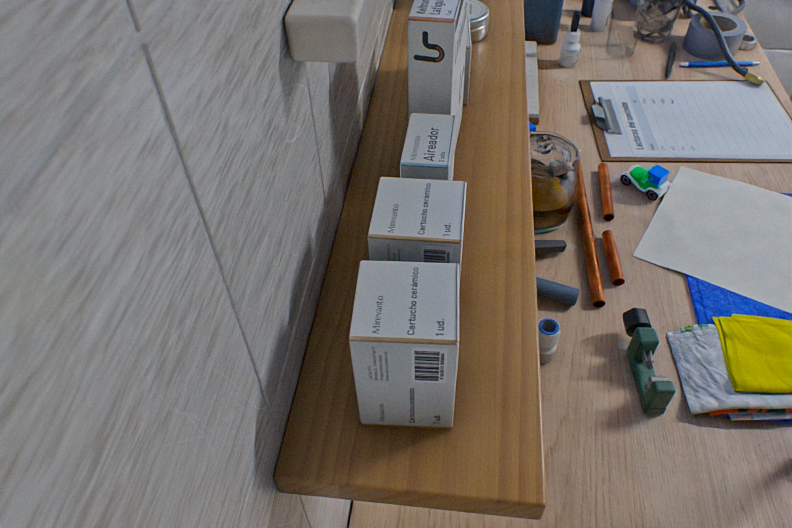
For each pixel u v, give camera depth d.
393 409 0.326
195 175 0.208
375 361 0.295
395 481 0.320
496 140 0.513
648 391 0.645
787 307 0.744
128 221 0.168
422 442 0.334
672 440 0.640
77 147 0.144
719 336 0.704
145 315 0.181
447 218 0.336
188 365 0.212
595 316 0.750
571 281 0.788
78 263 0.147
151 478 0.191
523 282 0.409
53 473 0.143
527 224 0.445
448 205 0.343
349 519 0.610
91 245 0.152
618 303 0.762
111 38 0.154
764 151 0.947
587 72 1.121
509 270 0.416
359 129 0.519
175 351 0.202
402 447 0.333
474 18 0.607
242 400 0.270
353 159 0.501
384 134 0.523
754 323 0.713
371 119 0.539
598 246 0.828
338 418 0.345
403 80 0.580
